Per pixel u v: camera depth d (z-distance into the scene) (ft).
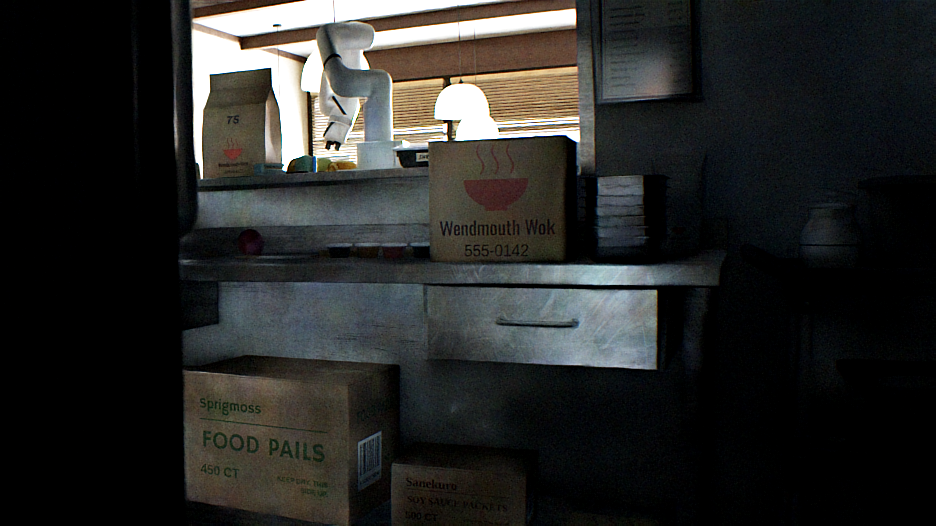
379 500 7.515
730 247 6.721
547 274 5.645
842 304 6.294
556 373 7.547
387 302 8.363
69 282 1.334
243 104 8.646
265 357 8.477
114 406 1.428
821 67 6.263
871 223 6.149
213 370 7.815
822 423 5.984
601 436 7.364
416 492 6.788
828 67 6.235
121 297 1.439
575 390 7.465
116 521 1.435
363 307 8.498
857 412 5.590
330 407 7.061
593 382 7.379
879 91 6.054
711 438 6.686
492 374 7.858
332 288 8.661
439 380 8.132
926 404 4.928
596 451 7.393
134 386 1.470
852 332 6.264
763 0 6.445
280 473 7.359
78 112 1.344
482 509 6.552
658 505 7.129
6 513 1.230
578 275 5.538
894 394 4.970
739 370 6.734
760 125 6.537
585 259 6.173
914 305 6.016
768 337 6.602
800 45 6.331
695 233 6.346
